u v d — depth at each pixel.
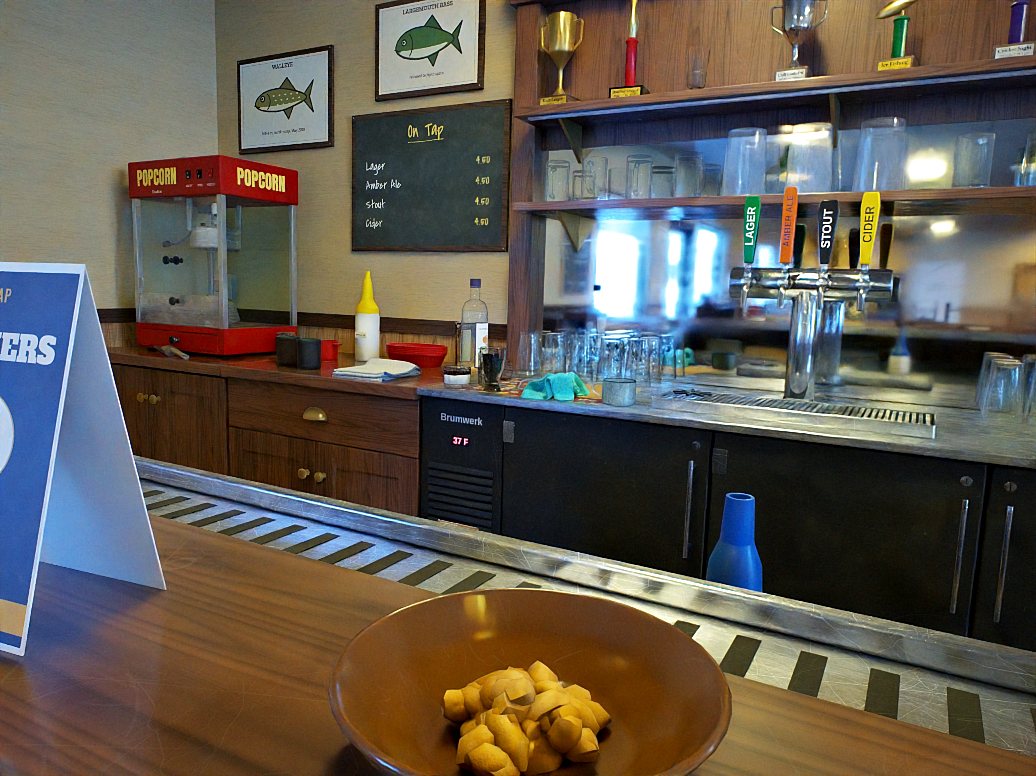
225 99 3.365
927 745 0.245
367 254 3.056
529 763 0.210
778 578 1.717
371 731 0.210
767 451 1.700
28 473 0.293
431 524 0.468
